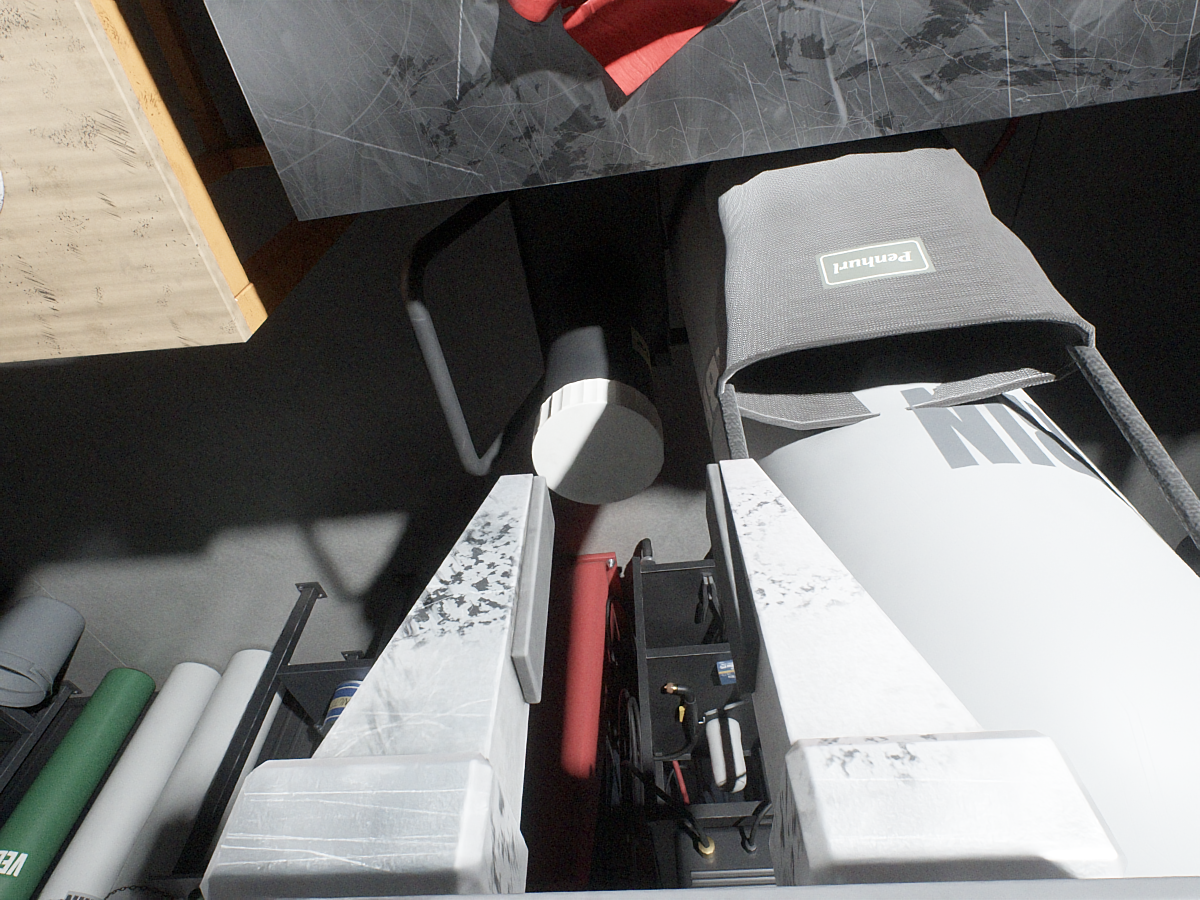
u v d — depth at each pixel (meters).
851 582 0.074
